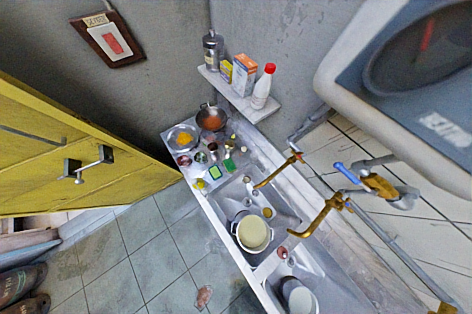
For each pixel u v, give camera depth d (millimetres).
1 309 924
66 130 367
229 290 1092
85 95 437
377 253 436
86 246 1211
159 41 443
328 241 559
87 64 377
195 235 1278
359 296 516
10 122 282
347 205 328
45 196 576
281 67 358
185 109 812
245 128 770
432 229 257
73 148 422
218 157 735
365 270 511
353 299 543
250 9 329
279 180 681
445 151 98
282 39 309
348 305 539
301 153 402
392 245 330
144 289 1083
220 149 758
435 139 99
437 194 223
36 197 551
